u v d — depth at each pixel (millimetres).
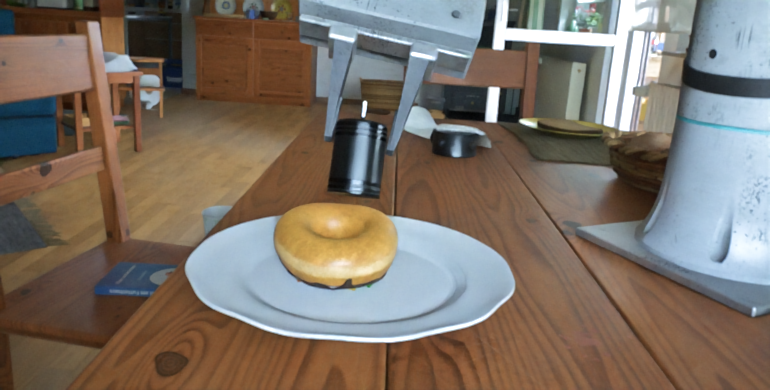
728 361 400
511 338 412
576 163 973
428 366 372
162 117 5414
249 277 460
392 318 412
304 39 472
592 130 1167
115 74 3876
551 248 587
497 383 359
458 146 956
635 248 576
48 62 1117
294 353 377
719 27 513
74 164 1187
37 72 1091
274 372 356
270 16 6522
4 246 2401
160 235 2639
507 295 423
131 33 8439
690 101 544
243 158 4114
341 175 404
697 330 440
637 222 656
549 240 609
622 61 4052
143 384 336
